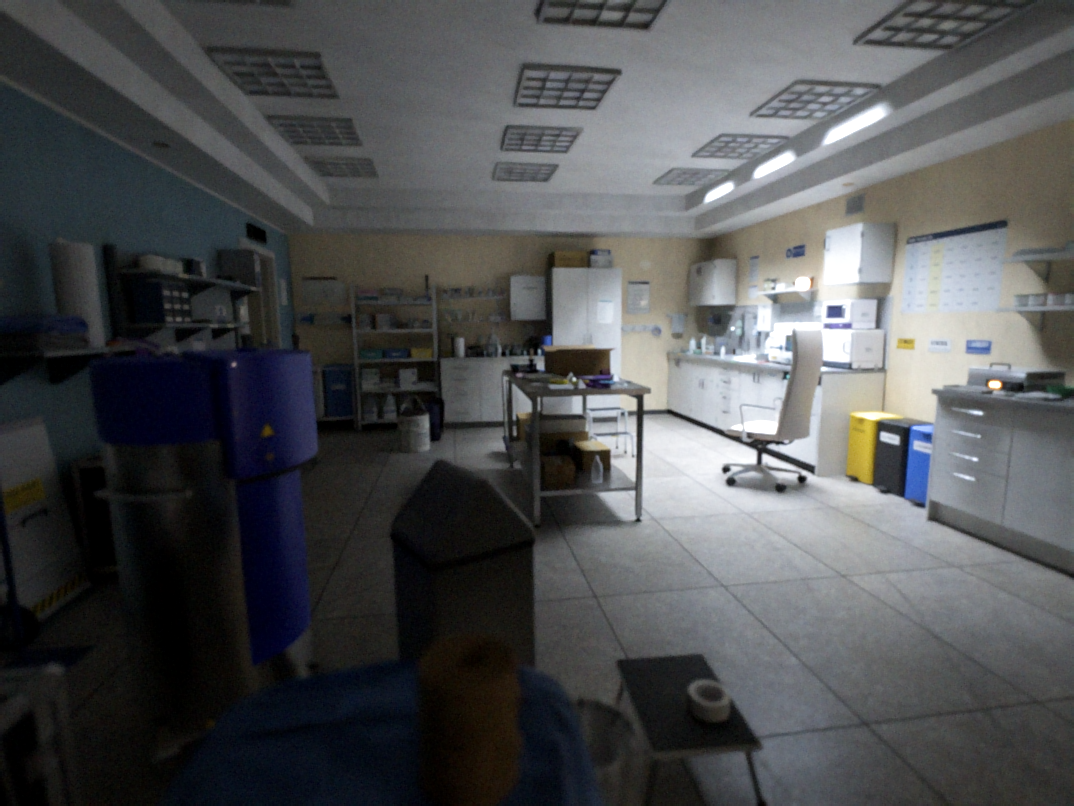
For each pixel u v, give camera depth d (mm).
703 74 3574
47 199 2849
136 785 1644
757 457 4673
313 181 5692
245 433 1582
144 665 1661
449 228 6870
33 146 2765
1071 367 3338
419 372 7553
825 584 2847
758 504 4098
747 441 4670
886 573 2962
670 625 2479
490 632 1784
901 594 2734
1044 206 3459
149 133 3369
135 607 1638
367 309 7339
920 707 1938
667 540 3442
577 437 4505
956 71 3242
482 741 794
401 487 4626
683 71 3528
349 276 7248
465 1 2736
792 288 5740
